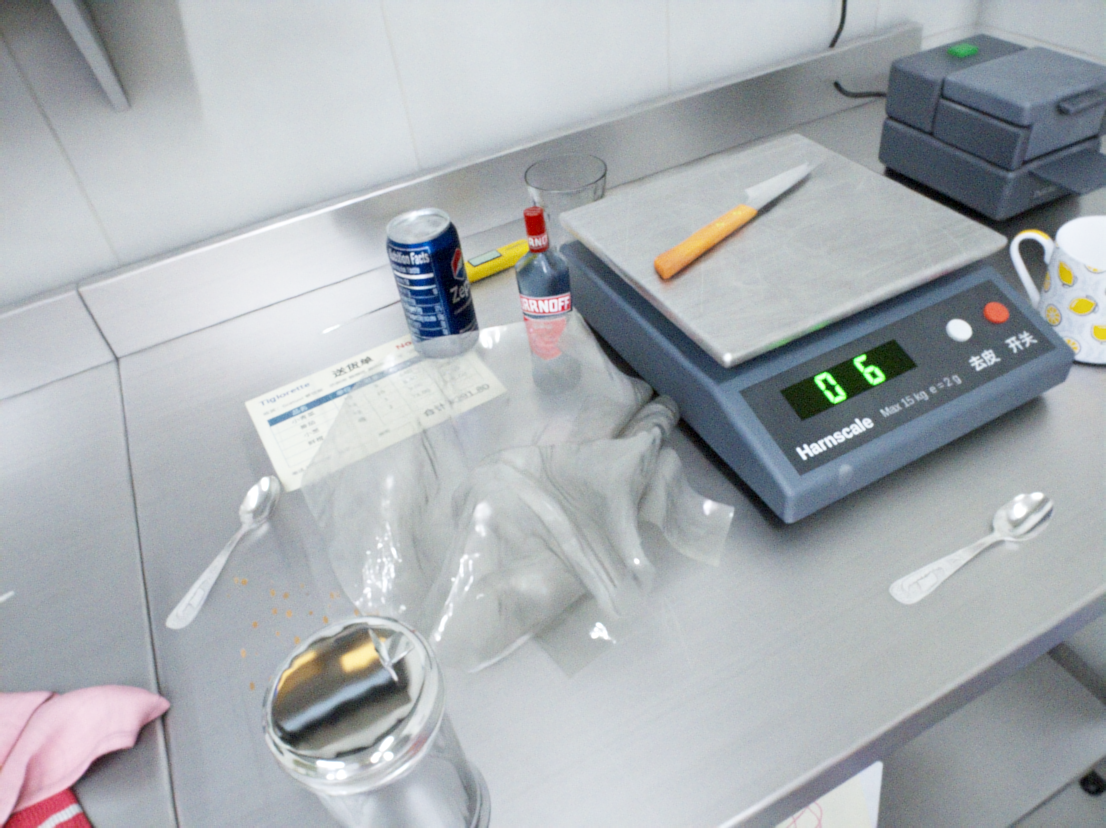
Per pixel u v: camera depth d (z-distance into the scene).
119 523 0.608
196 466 0.647
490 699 0.467
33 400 0.741
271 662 0.502
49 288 0.734
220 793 0.441
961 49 0.804
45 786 0.449
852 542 0.522
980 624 0.468
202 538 0.587
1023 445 0.568
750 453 0.527
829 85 0.986
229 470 0.639
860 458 0.521
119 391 0.738
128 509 0.618
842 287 0.562
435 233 0.637
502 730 0.452
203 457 0.654
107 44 0.651
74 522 0.614
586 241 0.654
